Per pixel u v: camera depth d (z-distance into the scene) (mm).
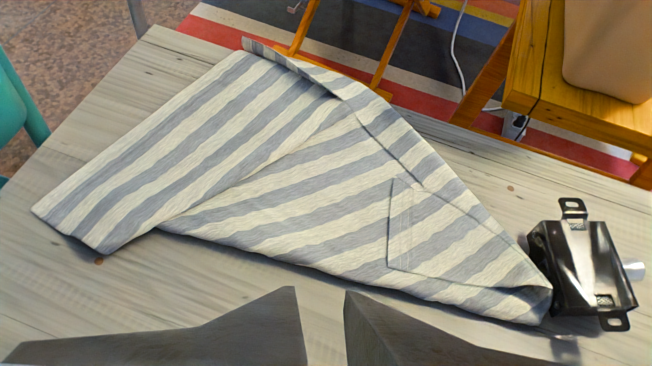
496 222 381
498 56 899
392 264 349
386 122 426
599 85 457
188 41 469
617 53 427
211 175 366
